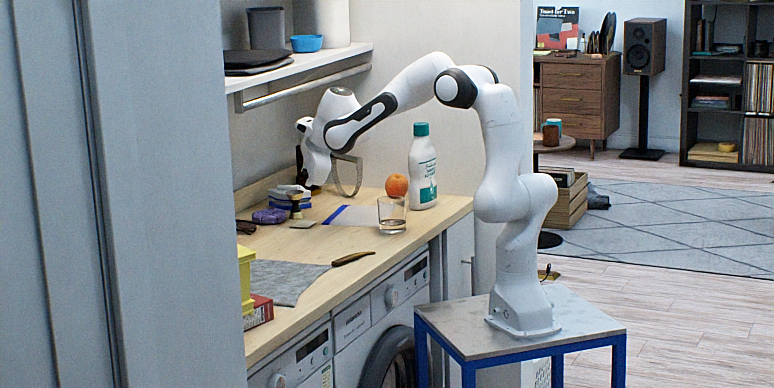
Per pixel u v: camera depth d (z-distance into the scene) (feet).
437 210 11.062
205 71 6.186
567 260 18.564
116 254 5.544
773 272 17.584
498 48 10.980
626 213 21.036
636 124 26.018
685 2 23.499
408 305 10.538
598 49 24.838
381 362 9.788
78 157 5.324
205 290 6.369
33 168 5.064
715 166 24.085
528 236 9.391
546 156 25.826
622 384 9.502
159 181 5.896
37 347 5.215
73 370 5.421
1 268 4.965
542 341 9.155
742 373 14.060
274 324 8.255
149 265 5.881
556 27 25.926
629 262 18.307
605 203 21.210
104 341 5.613
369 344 9.842
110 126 5.420
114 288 5.594
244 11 11.110
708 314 16.022
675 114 25.544
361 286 9.235
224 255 6.514
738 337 15.174
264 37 10.691
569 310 9.806
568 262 18.463
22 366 5.136
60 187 5.230
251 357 7.770
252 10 11.008
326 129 10.016
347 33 11.302
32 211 5.109
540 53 25.499
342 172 12.168
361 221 10.724
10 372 5.071
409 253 10.058
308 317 8.462
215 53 6.258
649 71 24.568
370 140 11.905
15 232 5.024
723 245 18.979
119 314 5.624
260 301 8.276
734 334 15.280
